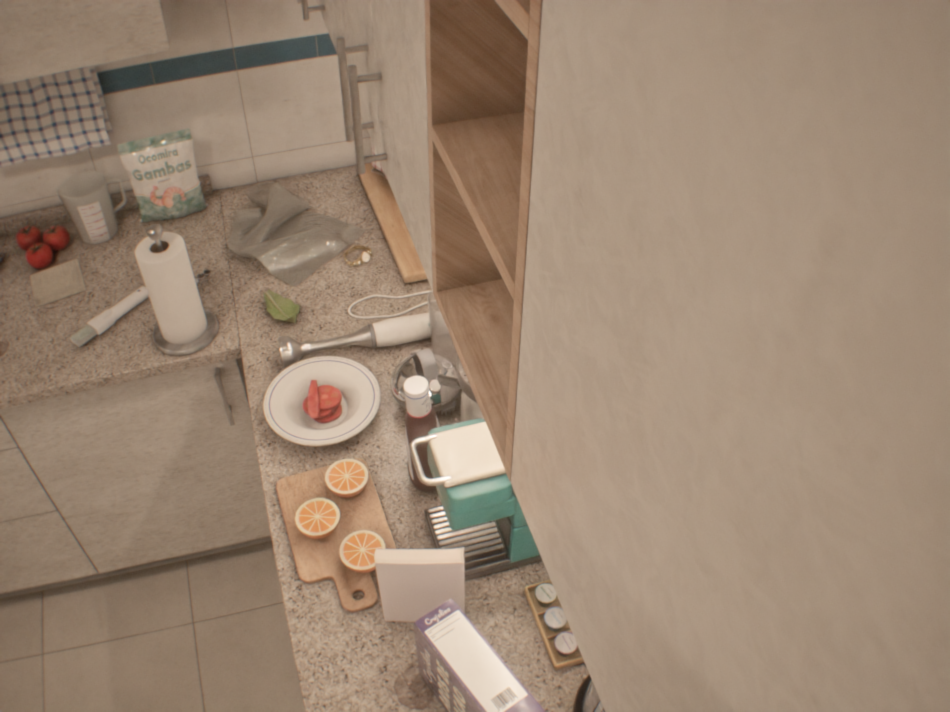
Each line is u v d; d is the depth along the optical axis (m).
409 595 1.254
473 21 0.783
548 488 0.709
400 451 1.559
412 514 1.463
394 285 1.884
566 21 0.459
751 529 0.377
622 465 0.526
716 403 0.388
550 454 0.681
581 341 0.552
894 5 0.222
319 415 1.577
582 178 0.490
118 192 2.048
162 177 1.951
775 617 0.369
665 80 0.367
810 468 0.321
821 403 0.305
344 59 1.143
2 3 1.344
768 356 0.335
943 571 0.252
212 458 2.011
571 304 0.556
